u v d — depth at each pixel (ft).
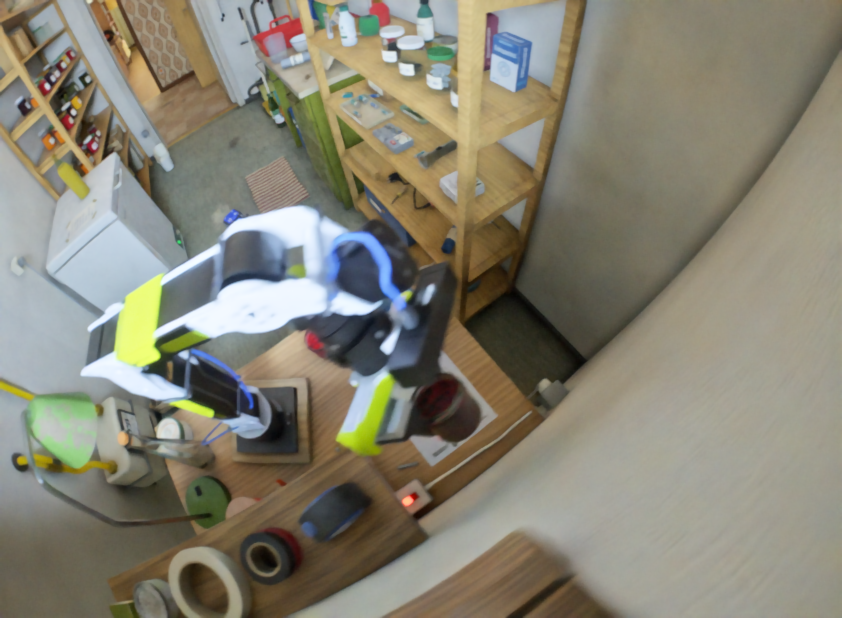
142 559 2.250
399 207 5.036
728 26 1.316
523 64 2.622
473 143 2.496
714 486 0.205
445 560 0.615
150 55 9.990
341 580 0.922
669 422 0.427
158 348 0.785
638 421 0.563
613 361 1.849
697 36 1.535
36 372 2.372
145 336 0.763
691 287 1.366
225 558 0.905
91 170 4.311
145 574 0.808
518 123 2.656
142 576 0.799
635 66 2.070
